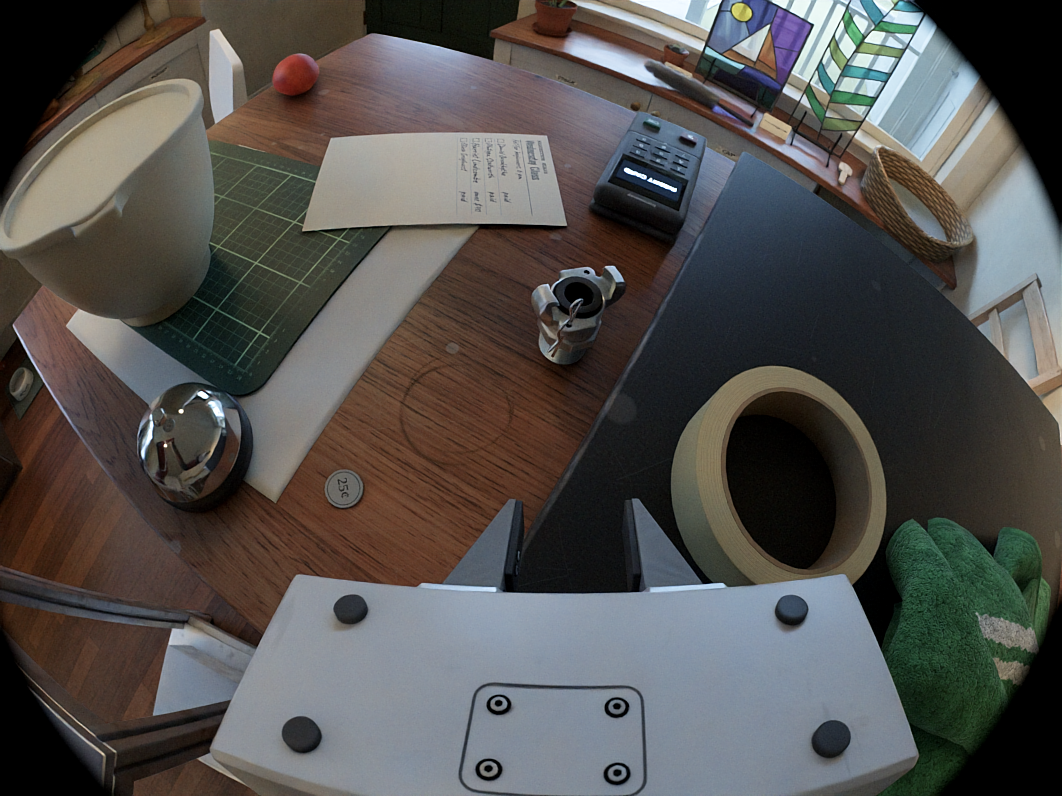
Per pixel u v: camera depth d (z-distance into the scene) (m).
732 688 0.062
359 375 0.321
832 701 0.055
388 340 0.335
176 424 0.240
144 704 0.861
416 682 0.067
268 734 0.056
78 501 1.047
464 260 0.371
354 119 0.441
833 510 0.200
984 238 1.051
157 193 0.216
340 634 0.075
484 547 0.124
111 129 0.222
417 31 1.873
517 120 0.461
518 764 0.055
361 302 0.345
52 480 1.050
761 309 0.243
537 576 0.177
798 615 0.070
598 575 0.179
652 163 0.405
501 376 0.333
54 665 0.819
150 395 0.295
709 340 0.230
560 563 0.180
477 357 0.337
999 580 0.154
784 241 0.272
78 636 0.885
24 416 1.106
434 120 0.448
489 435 0.315
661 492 0.195
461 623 0.078
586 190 0.422
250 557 0.264
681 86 1.286
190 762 0.823
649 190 0.386
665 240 0.401
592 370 0.343
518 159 0.428
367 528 0.282
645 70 1.366
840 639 0.065
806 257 0.269
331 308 0.340
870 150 1.296
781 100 1.385
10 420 1.086
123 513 1.067
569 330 0.288
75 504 1.041
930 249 1.143
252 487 0.282
